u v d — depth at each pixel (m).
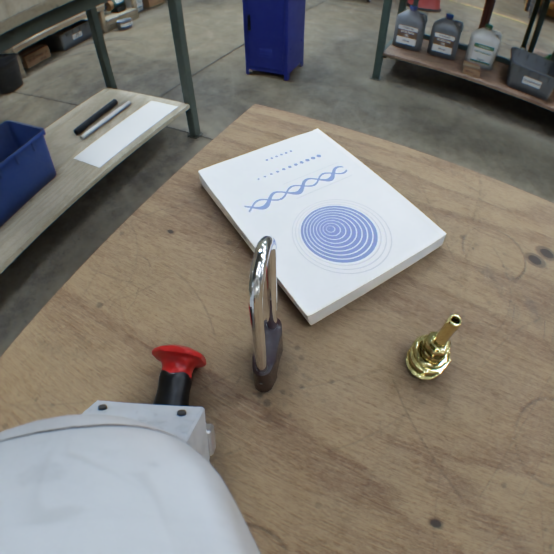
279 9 1.952
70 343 0.323
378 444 0.273
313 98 2.164
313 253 0.361
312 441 0.275
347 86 2.275
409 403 0.292
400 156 0.492
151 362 0.314
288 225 0.383
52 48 2.958
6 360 0.309
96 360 0.313
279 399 0.296
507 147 1.915
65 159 1.498
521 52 2.049
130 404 0.229
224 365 0.314
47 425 0.058
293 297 0.331
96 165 1.458
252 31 2.122
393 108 2.113
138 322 0.338
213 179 0.427
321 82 2.303
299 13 2.099
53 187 1.383
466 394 0.294
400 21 2.131
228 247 0.392
